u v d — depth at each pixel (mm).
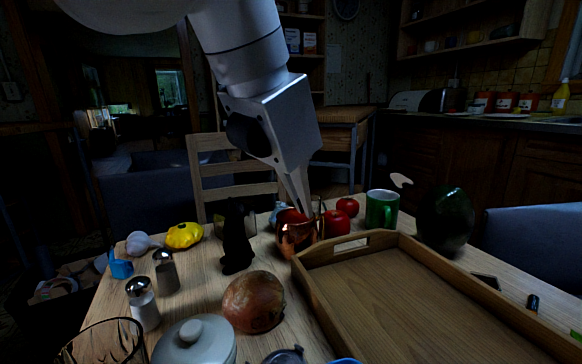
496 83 2005
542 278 796
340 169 2736
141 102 8206
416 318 390
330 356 347
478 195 1689
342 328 336
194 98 2263
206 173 1113
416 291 443
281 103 241
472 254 552
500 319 383
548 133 1319
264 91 241
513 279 476
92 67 7177
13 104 1841
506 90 1950
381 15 2740
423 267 503
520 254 797
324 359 344
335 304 422
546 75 1718
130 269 520
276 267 532
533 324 343
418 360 329
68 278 874
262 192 1200
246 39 208
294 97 249
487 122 1536
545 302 422
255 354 354
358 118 1314
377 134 2698
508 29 1725
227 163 1135
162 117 5798
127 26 134
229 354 283
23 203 1775
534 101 1704
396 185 643
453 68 2293
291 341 371
